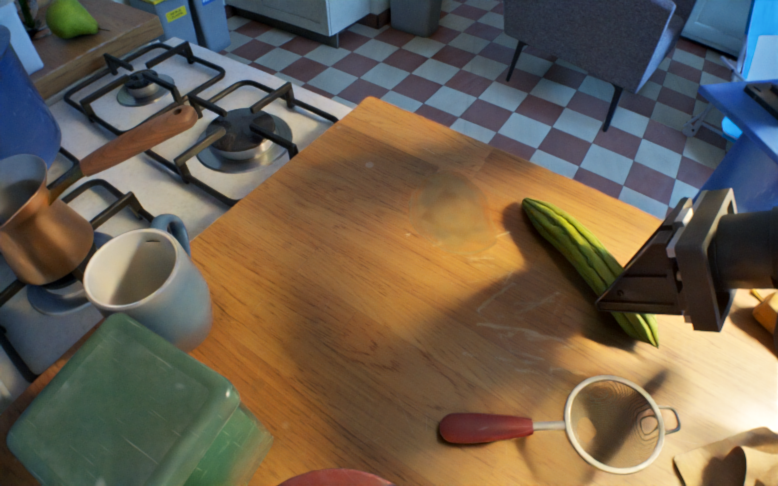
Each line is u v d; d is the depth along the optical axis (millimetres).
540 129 1994
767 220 255
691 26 2545
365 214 457
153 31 775
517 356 359
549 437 317
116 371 219
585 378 347
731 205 311
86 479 184
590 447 312
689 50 2594
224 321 375
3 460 288
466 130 1979
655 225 454
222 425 218
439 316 382
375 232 441
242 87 693
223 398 212
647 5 1484
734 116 549
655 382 344
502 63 2366
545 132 1981
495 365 354
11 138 441
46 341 407
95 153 381
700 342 366
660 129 2028
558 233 407
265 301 389
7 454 292
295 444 313
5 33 436
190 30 2178
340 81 2221
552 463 305
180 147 598
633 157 1886
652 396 336
